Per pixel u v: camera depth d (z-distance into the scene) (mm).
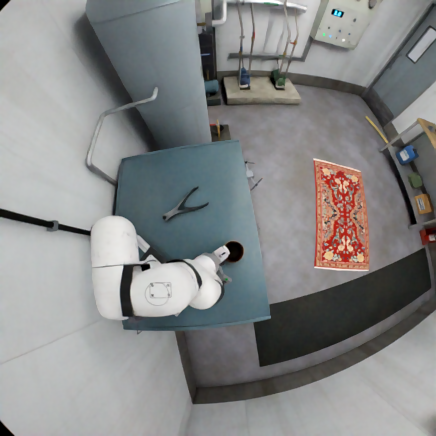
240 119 2074
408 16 811
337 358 1285
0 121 168
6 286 181
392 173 1996
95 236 188
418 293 1494
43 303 270
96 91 541
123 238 207
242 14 1236
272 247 1642
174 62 541
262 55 1819
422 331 1031
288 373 1279
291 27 1398
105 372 386
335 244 1659
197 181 718
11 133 205
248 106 2157
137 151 1039
